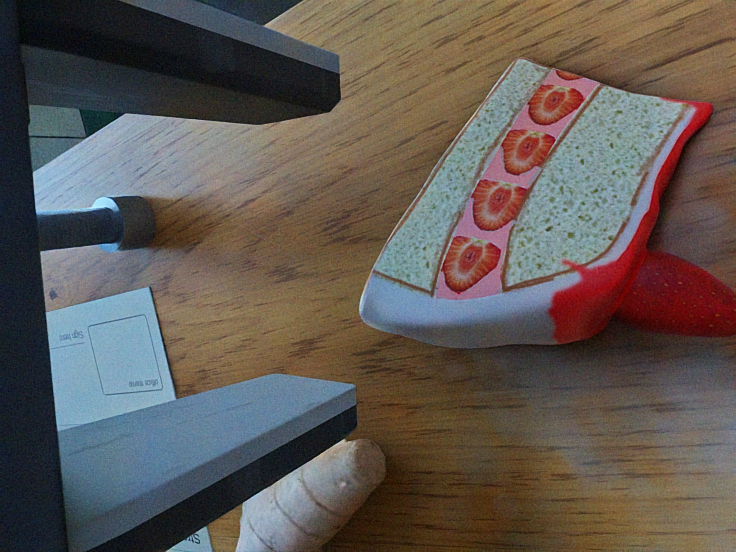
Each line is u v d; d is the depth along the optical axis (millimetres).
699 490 211
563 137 195
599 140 191
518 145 197
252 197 305
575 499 236
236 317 324
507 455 249
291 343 305
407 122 252
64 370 424
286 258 299
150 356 368
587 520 235
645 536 224
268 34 87
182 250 340
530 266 176
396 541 287
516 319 177
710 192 196
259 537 281
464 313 179
